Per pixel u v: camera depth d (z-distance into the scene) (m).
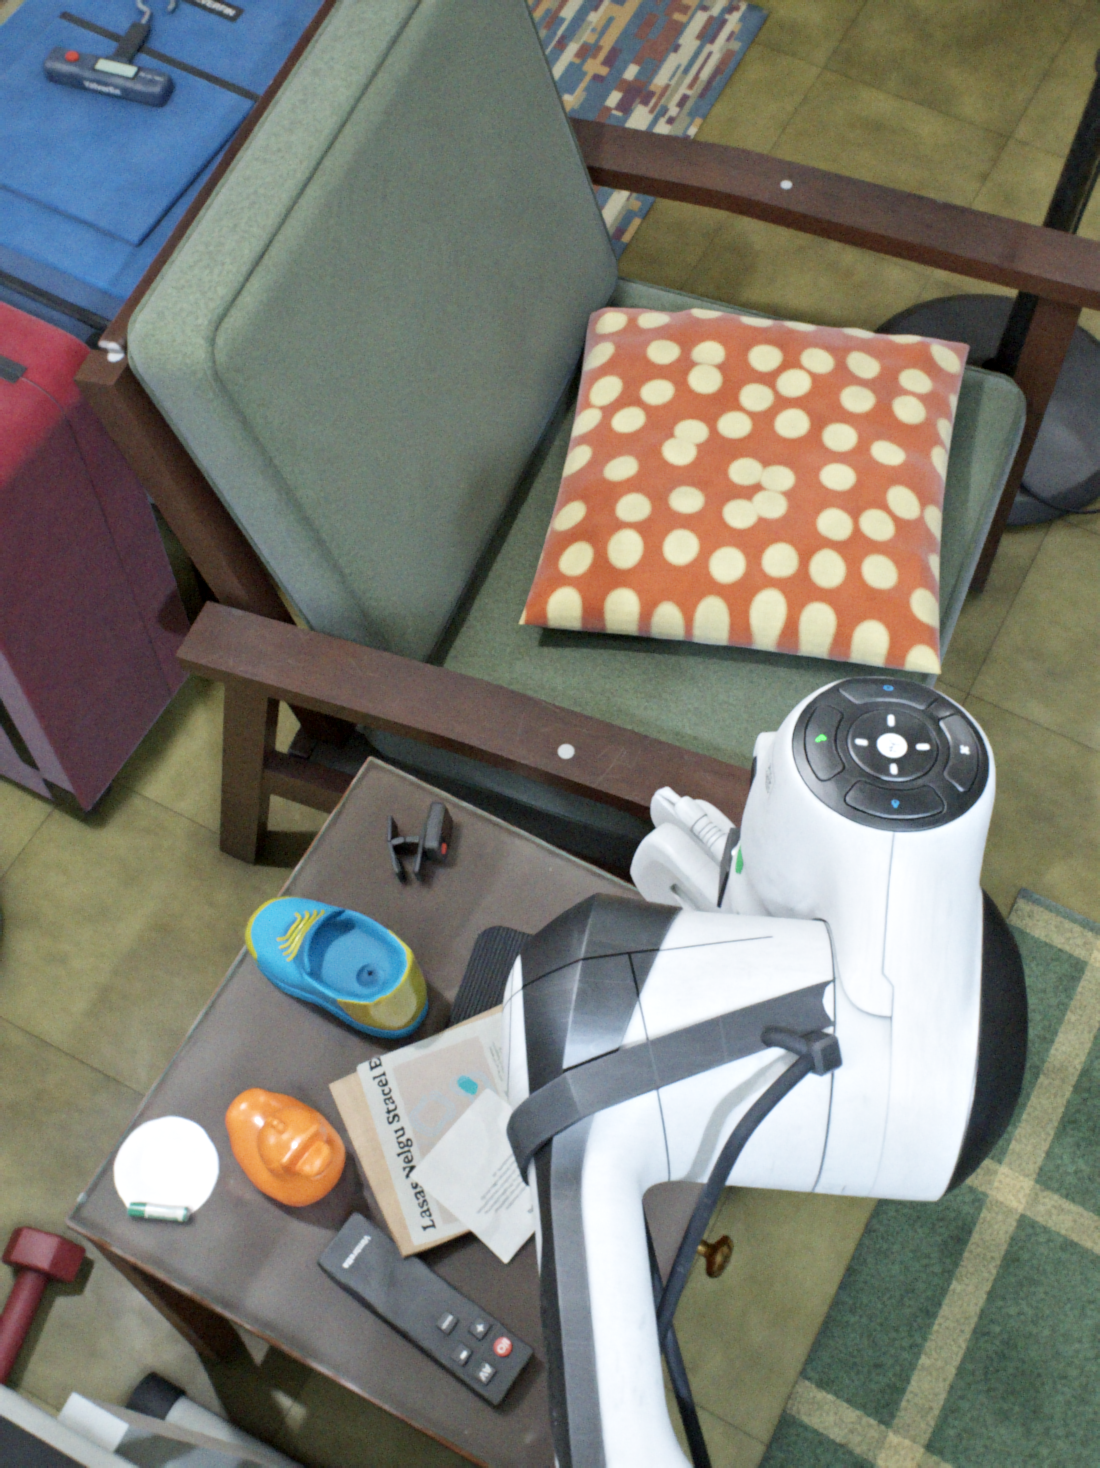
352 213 1.501
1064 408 2.375
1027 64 2.735
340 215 1.487
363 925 1.377
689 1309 1.867
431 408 1.655
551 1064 0.606
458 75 1.610
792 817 0.627
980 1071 0.606
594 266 1.893
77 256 1.767
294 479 1.495
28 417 1.625
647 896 0.881
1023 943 2.061
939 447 1.756
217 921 2.061
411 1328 1.280
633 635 1.761
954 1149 0.607
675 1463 0.559
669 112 2.675
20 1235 1.826
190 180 1.811
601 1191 0.595
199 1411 1.777
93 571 1.827
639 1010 0.607
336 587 1.600
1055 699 2.217
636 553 1.683
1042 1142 1.953
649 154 1.896
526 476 1.866
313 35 1.593
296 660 1.612
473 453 1.734
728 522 1.681
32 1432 0.860
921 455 1.738
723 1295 1.874
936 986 0.608
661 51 2.734
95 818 2.120
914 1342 1.853
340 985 1.360
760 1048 0.600
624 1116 0.602
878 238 1.829
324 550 1.555
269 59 1.900
